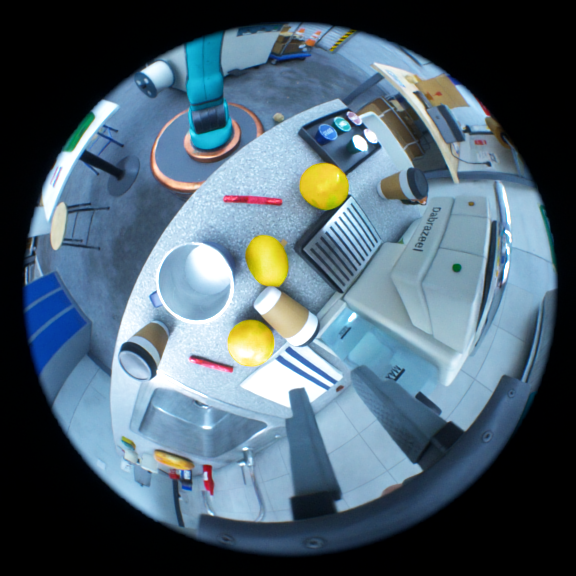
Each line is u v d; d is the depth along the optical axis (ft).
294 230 0.855
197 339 0.851
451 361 0.313
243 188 0.711
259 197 0.717
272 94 2.334
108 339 2.786
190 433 1.495
